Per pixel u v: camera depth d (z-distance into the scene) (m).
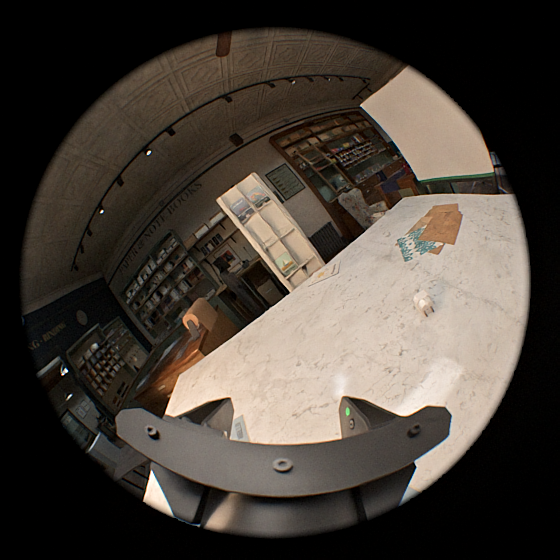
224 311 3.163
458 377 0.119
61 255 0.933
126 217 2.492
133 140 1.003
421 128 0.481
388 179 1.574
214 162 2.895
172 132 1.357
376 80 1.149
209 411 0.083
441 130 0.311
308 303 0.725
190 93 0.870
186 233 3.156
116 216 2.130
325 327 0.531
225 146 2.831
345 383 0.322
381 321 0.390
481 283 0.166
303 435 0.262
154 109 0.749
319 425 0.266
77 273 1.732
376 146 3.114
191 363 1.098
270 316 0.863
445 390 0.129
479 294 0.163
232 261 3.365
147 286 3.223
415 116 0.418
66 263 1.176
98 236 1.938
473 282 0.196
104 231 2.040
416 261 0.437
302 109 2.710
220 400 0.091
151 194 2.670
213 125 2.035
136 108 0.508
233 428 0.372
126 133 0.766
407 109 0.416
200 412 0.078
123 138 0.801
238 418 0.402
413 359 0.244
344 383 0.324
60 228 0.677
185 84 0.628
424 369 0.205
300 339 0.566
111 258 2.909
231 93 1.296
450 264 0.302
